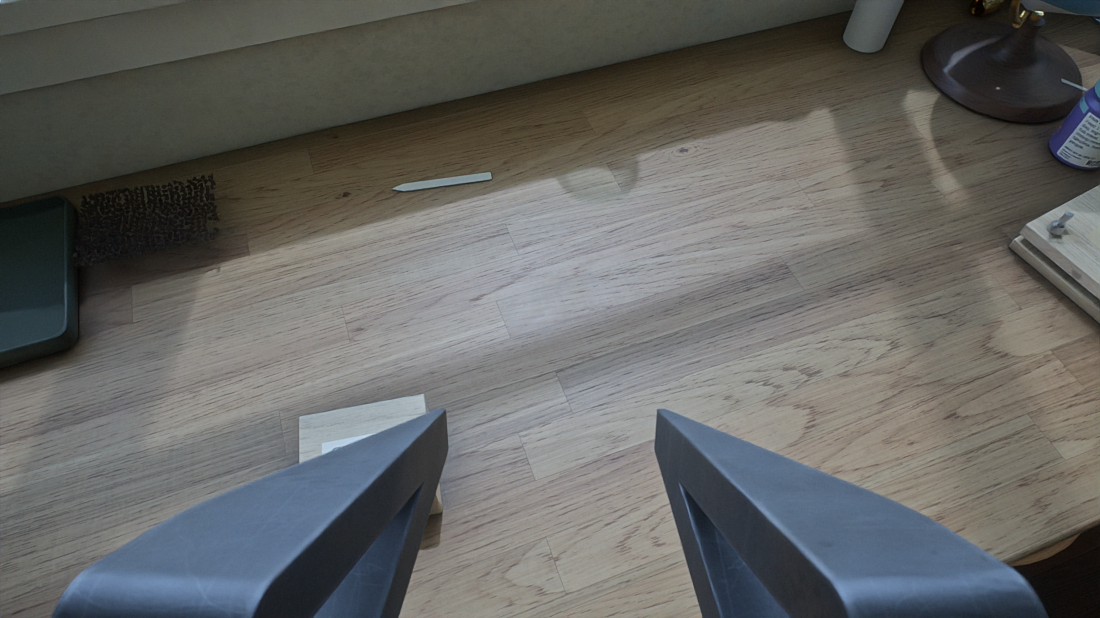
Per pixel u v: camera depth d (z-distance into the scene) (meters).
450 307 0.619
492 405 0.565
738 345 0.600
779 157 0.732
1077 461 0.544
